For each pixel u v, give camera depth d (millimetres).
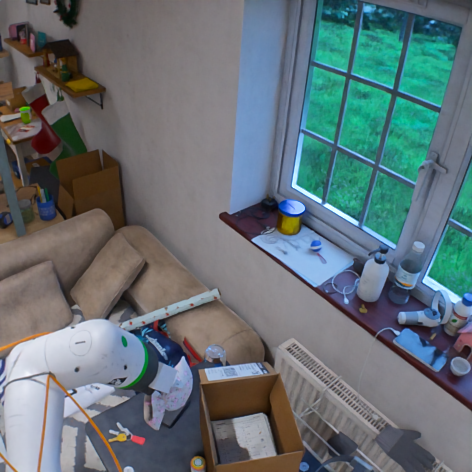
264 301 1605
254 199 1631
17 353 661
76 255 1844
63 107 2085
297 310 1462
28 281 1608
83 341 638
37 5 2546
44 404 611
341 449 1192
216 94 1388
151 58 1627
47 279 1675
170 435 1137
